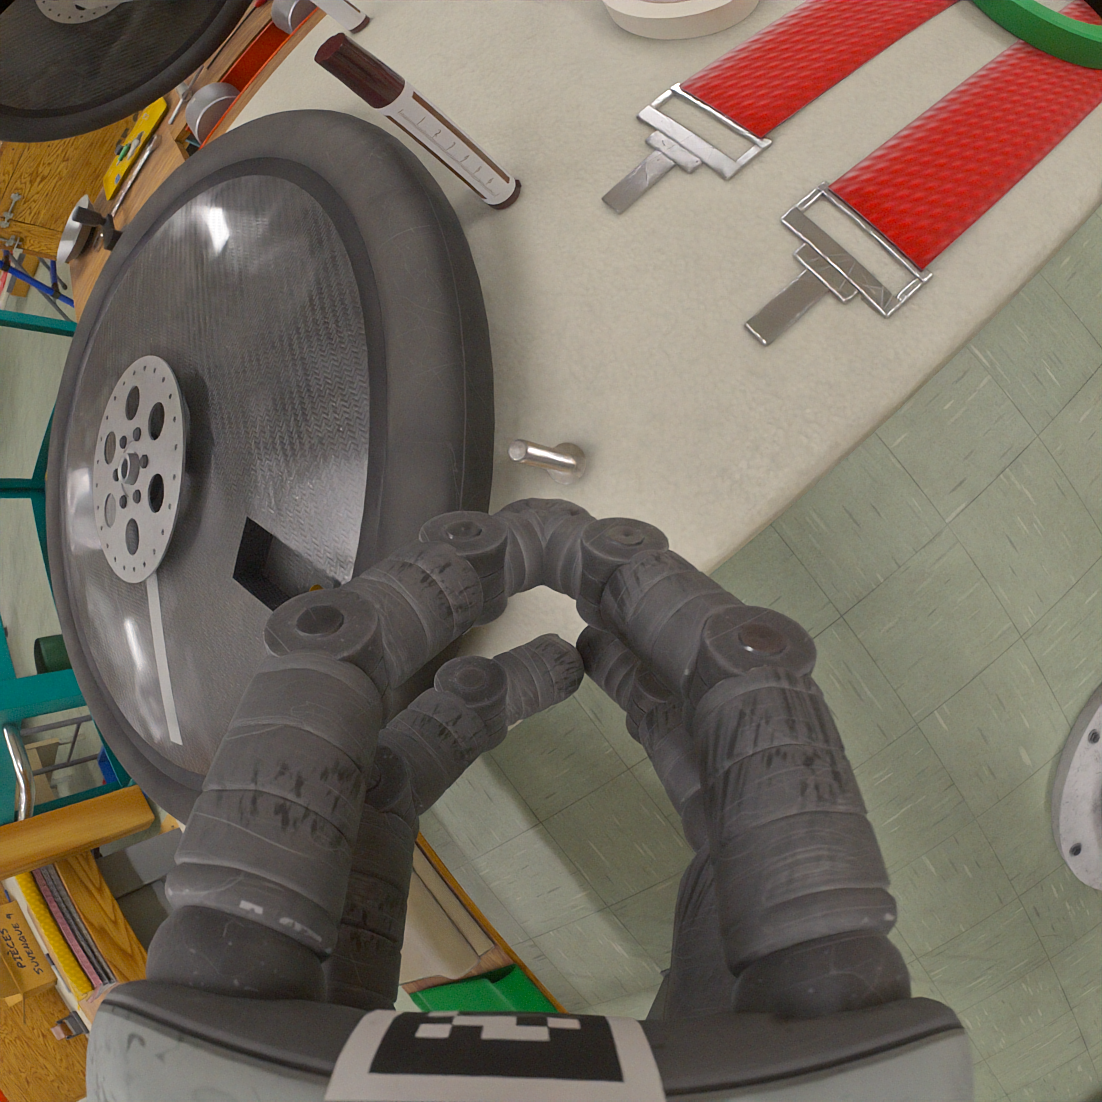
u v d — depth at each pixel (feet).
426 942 2.385
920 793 2.583
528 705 0.421
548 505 0.379
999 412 2.332
